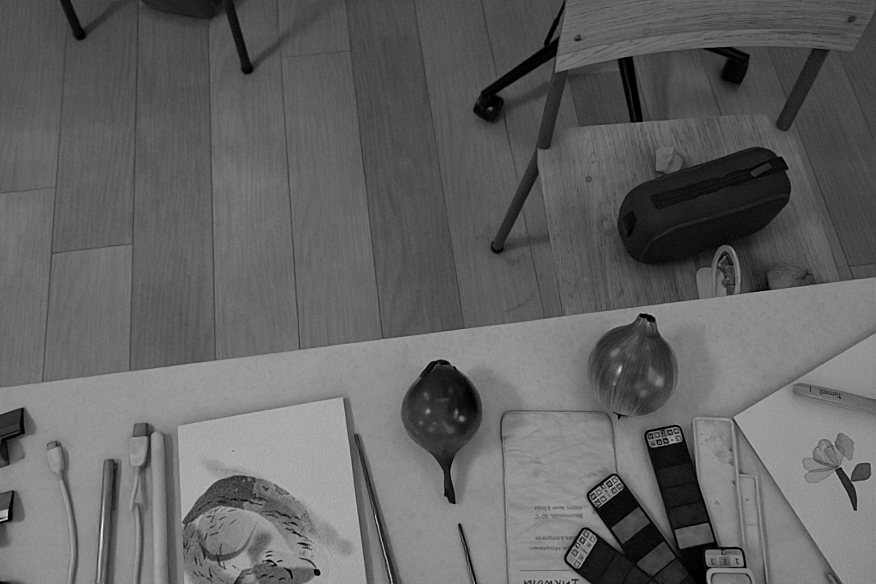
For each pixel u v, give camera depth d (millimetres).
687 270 1050
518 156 1652
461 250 1562
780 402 680
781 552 635
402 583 619
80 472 647
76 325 1481
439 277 1537
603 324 710
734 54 1640
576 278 1042
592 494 645
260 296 1513
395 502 644
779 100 1725
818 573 629
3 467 648
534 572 620
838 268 1564
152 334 1477
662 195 957
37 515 633
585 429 666
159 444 648
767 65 1762
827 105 1722
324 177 1621
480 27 1787
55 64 1719
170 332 1479
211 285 1519
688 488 647
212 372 684
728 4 933
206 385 679
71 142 1641
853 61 1772
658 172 1110
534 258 1558
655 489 653
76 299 1502
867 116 1713
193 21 1775
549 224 1075
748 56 1648
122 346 1467
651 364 618
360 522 637
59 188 1597
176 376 682
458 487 650
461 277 1538
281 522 628
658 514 645
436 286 1529
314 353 693
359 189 1612
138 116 1670
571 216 1079
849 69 1763
